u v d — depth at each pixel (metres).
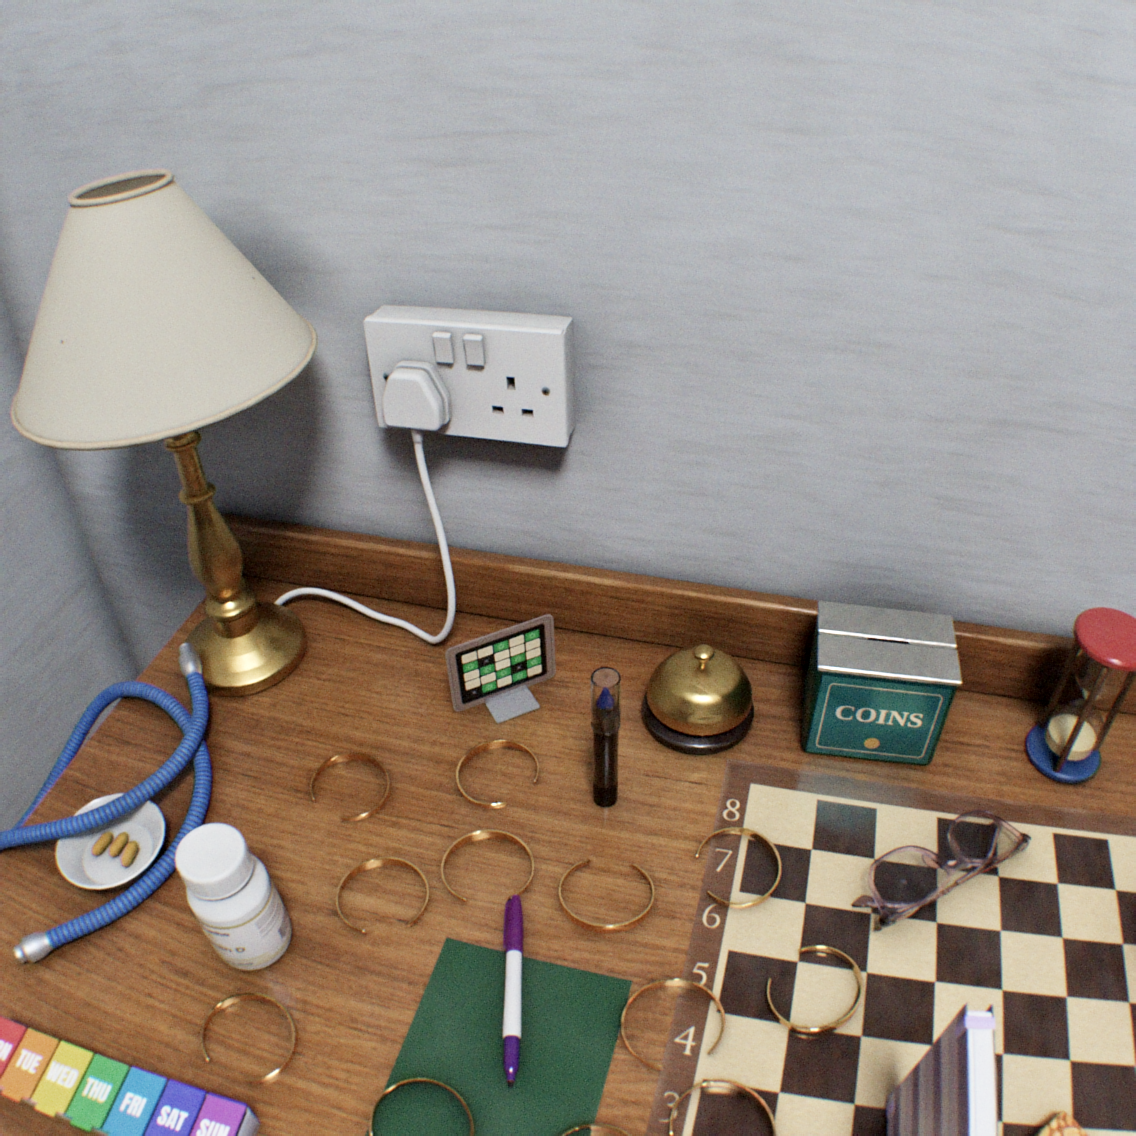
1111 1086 0.445
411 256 0.635
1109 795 0.618
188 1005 0.511
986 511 0.634
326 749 0.683
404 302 0.659
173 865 0.585
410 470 0.752
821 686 0.626
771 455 0.657
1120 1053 0.460
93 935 0.546
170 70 0.586
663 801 0.640
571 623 0.779
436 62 0.545
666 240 0.582
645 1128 0.455
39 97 0.620
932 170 0.508
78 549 0.914
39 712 0.879
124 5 0.560
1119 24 0.422
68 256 0.510
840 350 0.595
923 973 0.520
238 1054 0.487
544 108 0.548
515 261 0.618
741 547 0.712
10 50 0.599
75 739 0.737
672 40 0.503
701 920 0.562
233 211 0.646
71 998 0.508
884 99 0.491
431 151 0.584
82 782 0.652
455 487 0.750
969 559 0.662
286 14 0.544
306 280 0.668
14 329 0.774
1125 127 0.455
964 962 0.524
